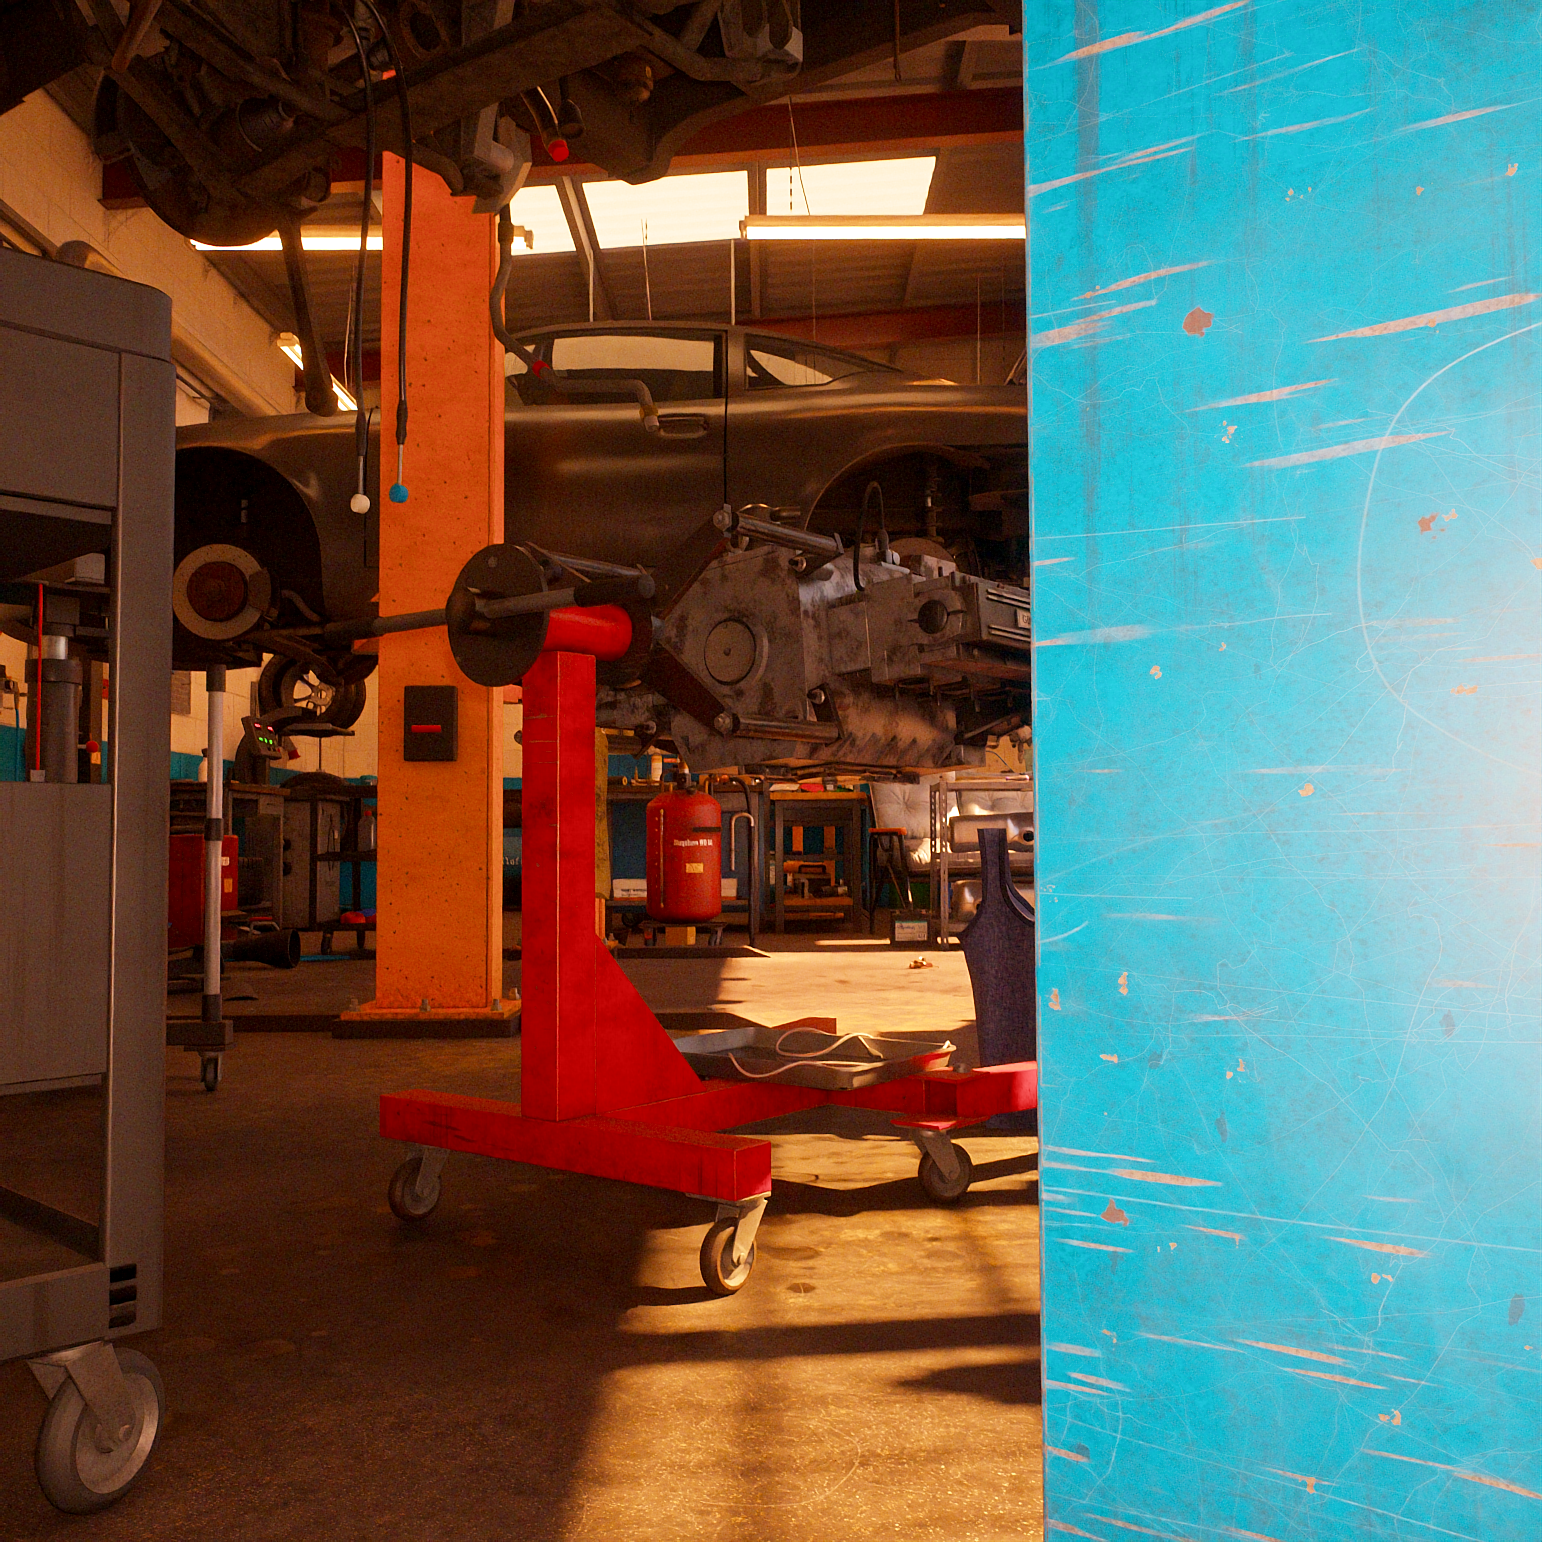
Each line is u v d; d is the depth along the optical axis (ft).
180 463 17.116
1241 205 1.928
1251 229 1.919
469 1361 5.097
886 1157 8.381
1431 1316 1.745
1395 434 1.806
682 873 24.327
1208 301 1.949
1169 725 1.958
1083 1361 1.993
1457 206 1.775
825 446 16.370
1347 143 1.852
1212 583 1.931
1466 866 1.741
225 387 28.778
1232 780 1.906
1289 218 1.891
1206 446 1.943
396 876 14.182
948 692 7.771
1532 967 1.697
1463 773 1.747
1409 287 1.803
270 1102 10.298
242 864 28.088
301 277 8.864
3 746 23.309
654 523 16.399
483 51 7.092
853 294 38.124
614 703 8.180
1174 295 1.976
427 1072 11.628
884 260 36.132
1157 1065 1.949
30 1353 3.646
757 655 7.392
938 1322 5.485
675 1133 6.046
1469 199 1.767
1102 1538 1.969
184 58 8.558
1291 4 1.900
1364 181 1.839
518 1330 5.420
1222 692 1.918
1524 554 1.718
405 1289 5.930
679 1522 3.876
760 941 27.206
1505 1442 1.695
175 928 24.226
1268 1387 1.851
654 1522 3.877
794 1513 3.925
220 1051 10.726
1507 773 1.720
